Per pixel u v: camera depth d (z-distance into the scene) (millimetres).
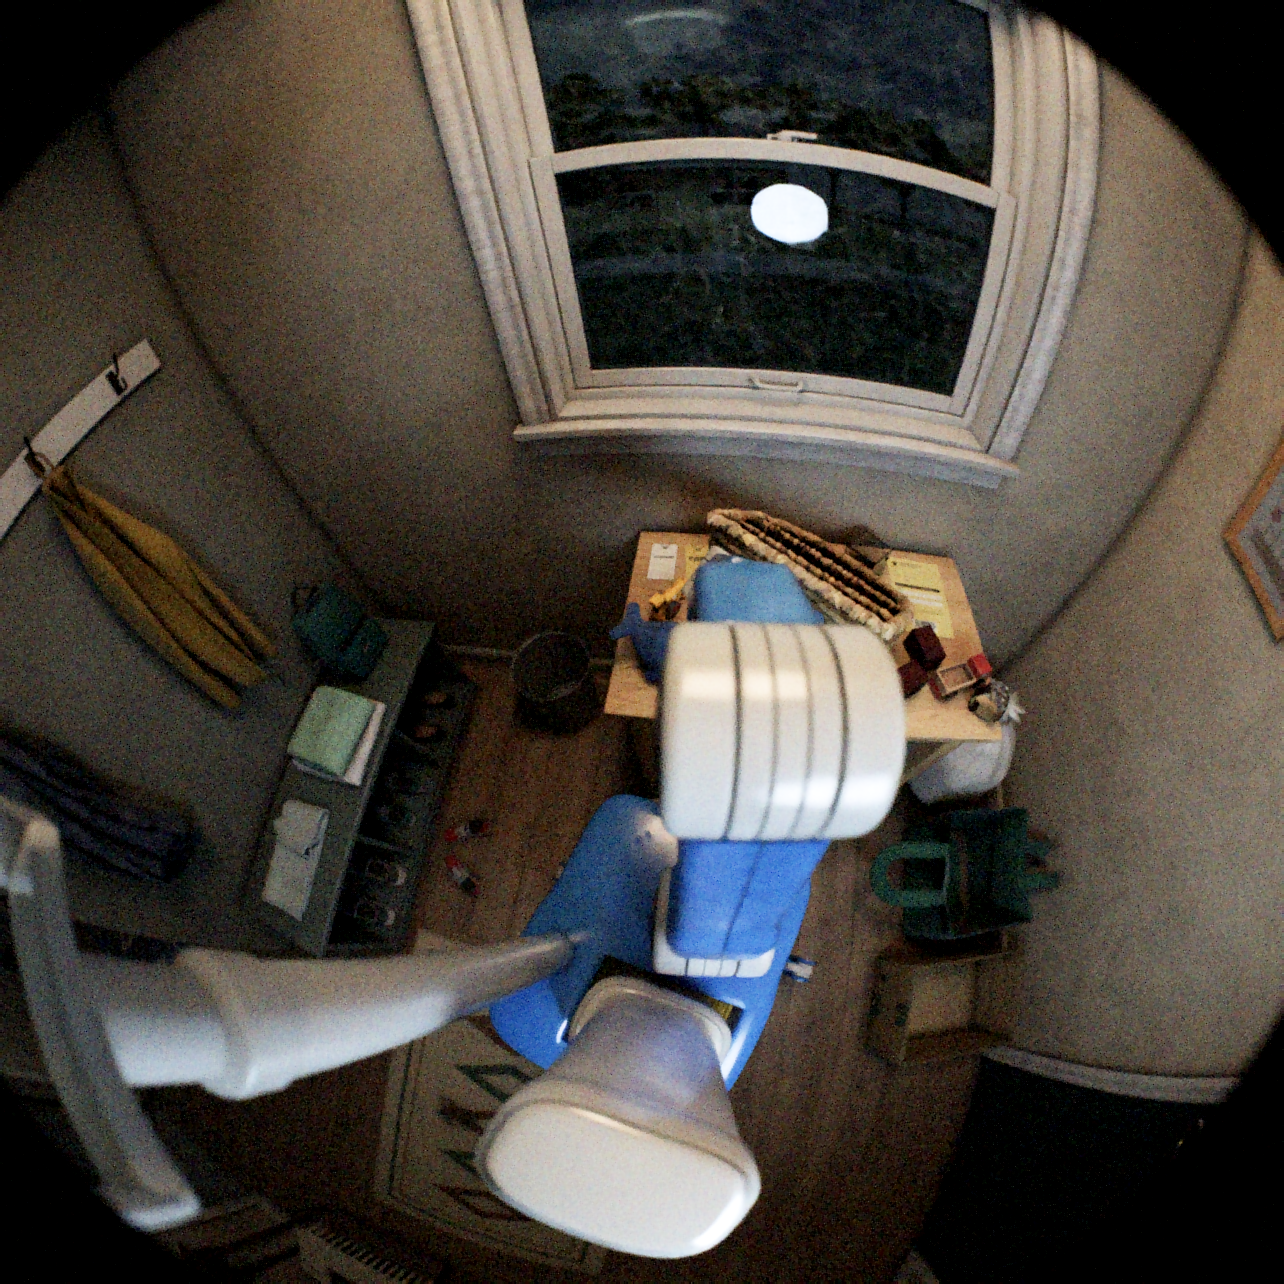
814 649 156
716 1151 115
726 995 415
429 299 618
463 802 1487
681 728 148
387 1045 133
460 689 1673
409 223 484
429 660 1566
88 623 514
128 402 503
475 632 1652
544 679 1627
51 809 328
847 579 715
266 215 408
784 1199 565
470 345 702
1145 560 571
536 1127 129
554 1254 471
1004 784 1135
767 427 740
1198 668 400
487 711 1683
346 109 264
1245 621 262
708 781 147
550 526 1107
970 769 998
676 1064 220
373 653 1255
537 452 897
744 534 646
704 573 268
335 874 937
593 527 1087
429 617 1615
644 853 529
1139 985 305
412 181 415
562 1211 95
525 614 1483
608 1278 387
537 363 727
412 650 1311
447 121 319
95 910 419
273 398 808
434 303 625
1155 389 348
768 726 144
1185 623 444
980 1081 636
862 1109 726
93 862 405
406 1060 958
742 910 231
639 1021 295
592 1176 110
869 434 708
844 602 558
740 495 922
